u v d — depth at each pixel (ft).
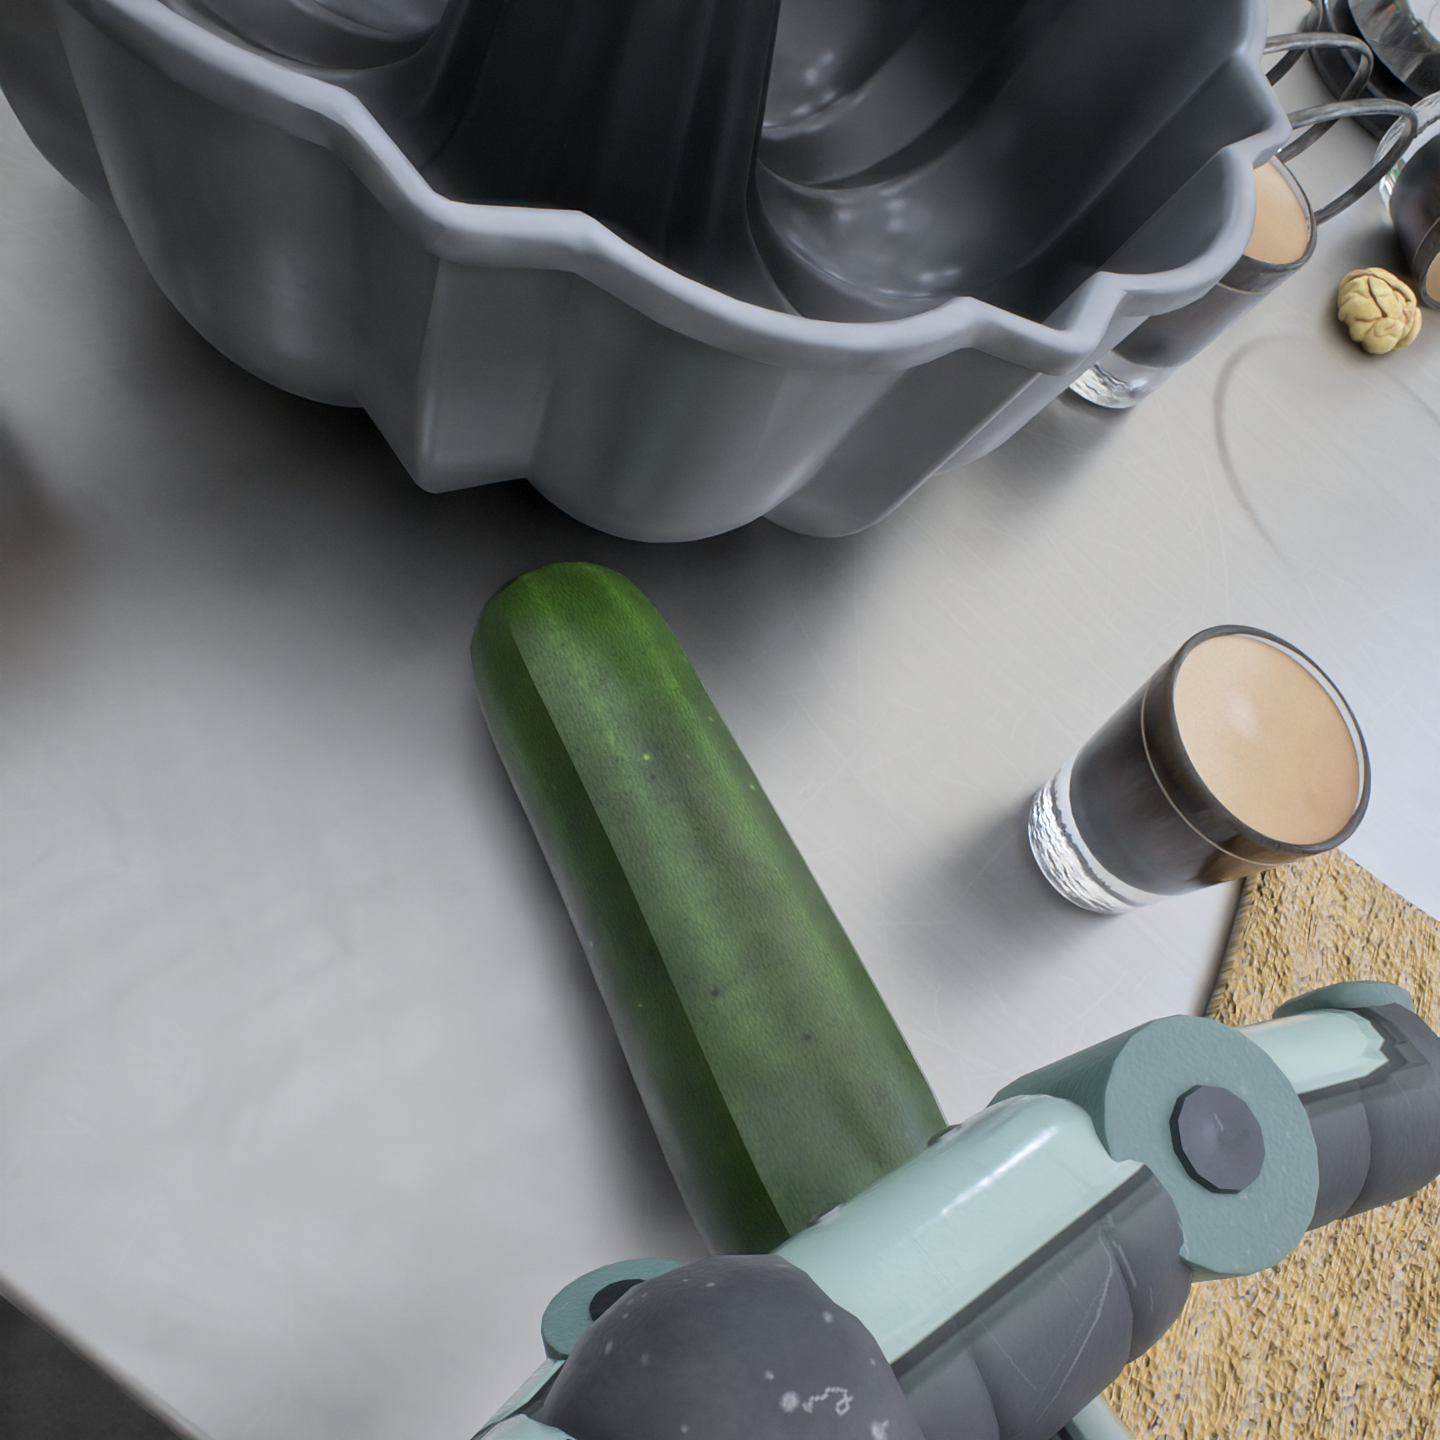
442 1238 0.672
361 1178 0.667
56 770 0.679
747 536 0.923
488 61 0.781
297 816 0.722
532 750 0.684
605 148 0.796
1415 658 1.186
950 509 1.015
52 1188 0.611
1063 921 0.912
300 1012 0.685
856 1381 0.164
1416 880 1.077
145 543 0.743
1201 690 0.769
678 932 0.642
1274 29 1.515
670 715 0.683
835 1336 0.169
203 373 0.797
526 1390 0.256
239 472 0.783
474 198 0.839
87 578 0.722
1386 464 1.282
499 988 0.732
